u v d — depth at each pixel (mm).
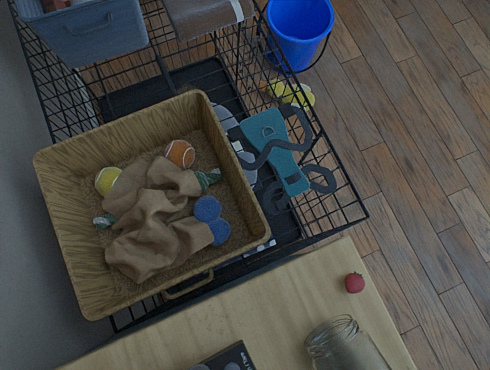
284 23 1452
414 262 1303
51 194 543
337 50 1528
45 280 546
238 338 381
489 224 1352
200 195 686
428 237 1330
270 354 378
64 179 618
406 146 1423
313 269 403
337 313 391
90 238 617
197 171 654
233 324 384
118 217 619
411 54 1537
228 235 629
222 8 750
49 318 514
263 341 381
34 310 485
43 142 772
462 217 1355
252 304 391
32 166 667
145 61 1478
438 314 1259
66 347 527
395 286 1278
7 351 402
